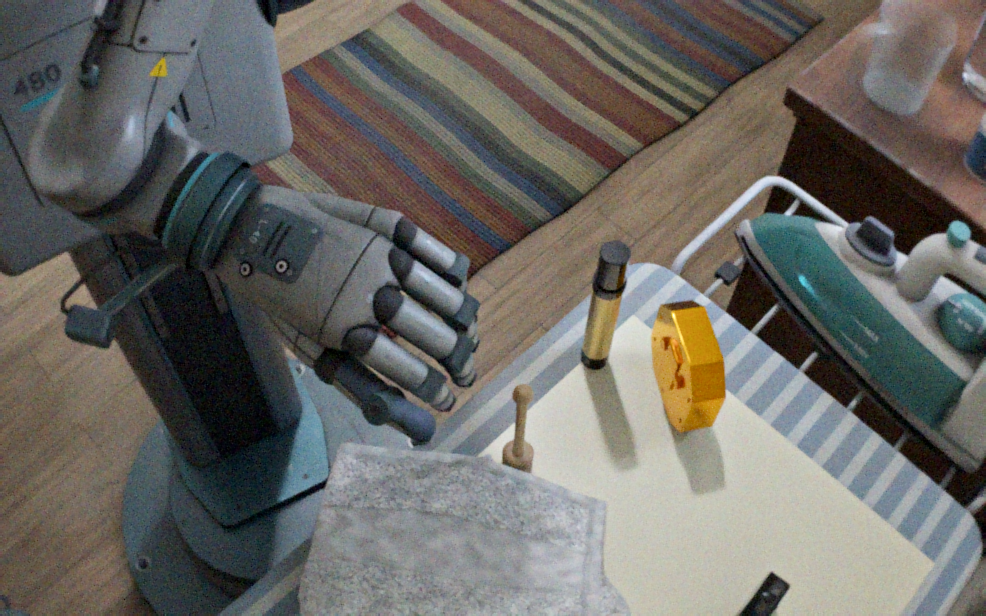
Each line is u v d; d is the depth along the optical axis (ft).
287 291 1.501
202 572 4.490
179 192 1.508
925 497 2.015
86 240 2.180
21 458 5.021
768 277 2.376
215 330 3.748
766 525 1.979
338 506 1.917
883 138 2.642
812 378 3.630
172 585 4.517
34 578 4.624
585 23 7.104
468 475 1.933
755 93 6.765
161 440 4.964
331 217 1.556
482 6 7.185
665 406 2.124
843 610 1.868
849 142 2.698
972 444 2.008
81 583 4.635
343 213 1.561
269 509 4.421
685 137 6.480
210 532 4.371
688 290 2.318
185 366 3.819
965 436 2.013
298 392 4.745
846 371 2.228
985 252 1.857
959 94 2.785
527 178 6.184
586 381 2.168
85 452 5.067
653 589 1.900
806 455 2.072
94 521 4.839
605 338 2.069
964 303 2.028
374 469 1.978
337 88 6.642
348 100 6.582
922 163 2.594
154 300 3.408
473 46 6.924
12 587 4.581
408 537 1.825
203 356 3.835
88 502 4.899
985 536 3.352
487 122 6.480
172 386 3.876
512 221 5.989
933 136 2.662
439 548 1.811
